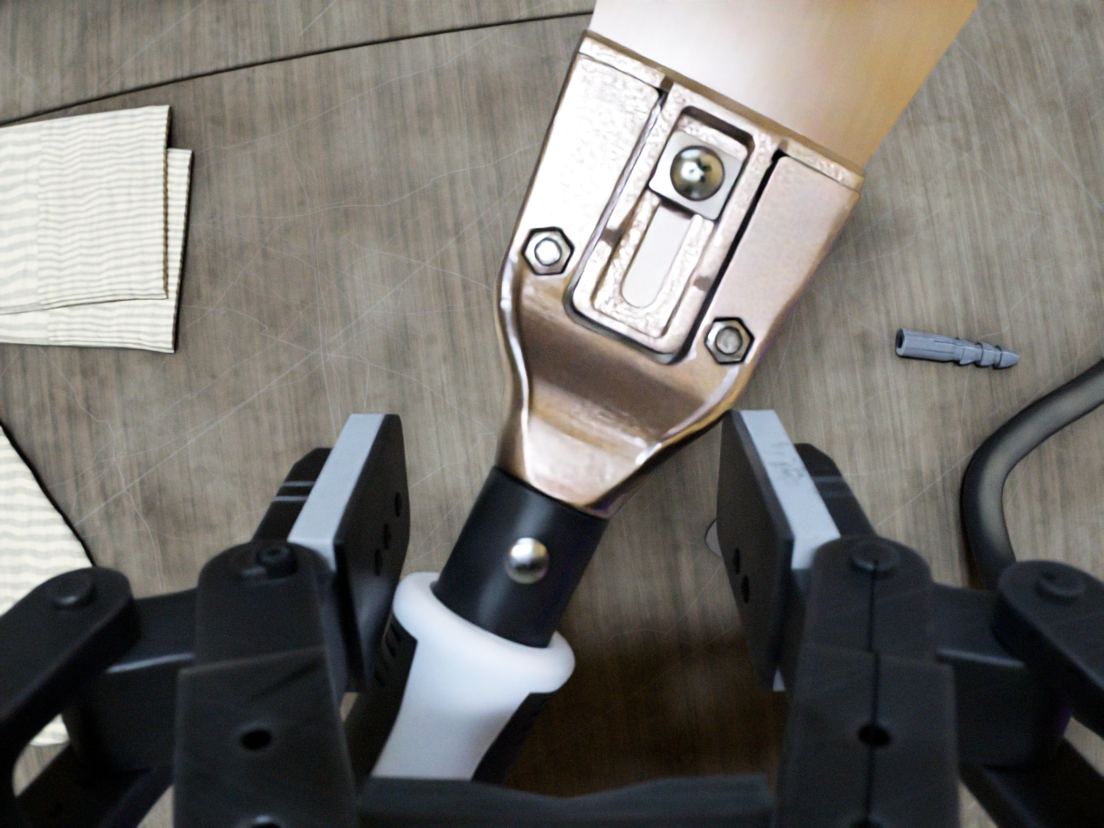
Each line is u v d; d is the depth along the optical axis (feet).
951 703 0.198
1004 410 0.848
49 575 0.820
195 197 0.858
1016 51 0.859
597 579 0.845
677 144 0.422
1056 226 0.853
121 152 0.830
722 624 0.843
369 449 0.376
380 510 0.372
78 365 0.853
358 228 0.856
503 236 0.855
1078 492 0.845
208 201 0.857
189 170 0.848
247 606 0.268
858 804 0.172
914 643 0.244
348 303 0.854
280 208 0.857
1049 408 0.811
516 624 0.369
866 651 0.242
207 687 0.210
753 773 0.838
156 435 0.851
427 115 0.859
